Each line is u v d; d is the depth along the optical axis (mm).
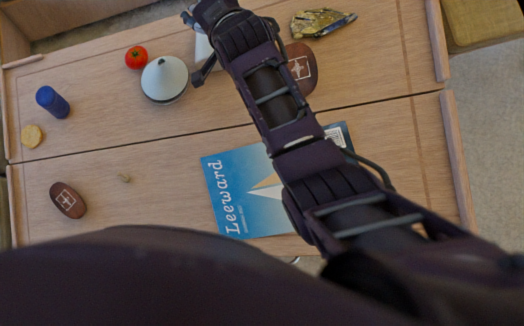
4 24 1254
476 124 981
